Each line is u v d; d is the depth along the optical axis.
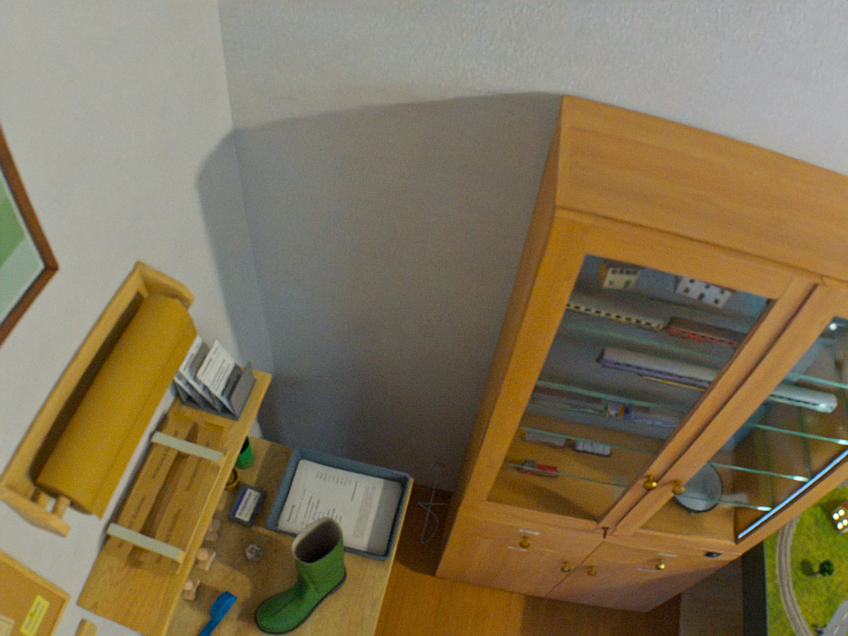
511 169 1.241
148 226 1.055
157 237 1.097
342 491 1.590
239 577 1.405
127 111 0.892
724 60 0.941
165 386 0.986
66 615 0.934
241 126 1.301
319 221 1.476
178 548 1.067
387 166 1.306
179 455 1.203
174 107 1.036
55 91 0.705
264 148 1.337
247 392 1.318
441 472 2.350
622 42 0.973
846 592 1.442
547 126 1.143
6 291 0.695
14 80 0.620
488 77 1.093
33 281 0.746
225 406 1.301
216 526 1.472
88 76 0.766
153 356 0.947
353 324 1.755
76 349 0.898
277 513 1.520
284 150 1.330
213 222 1.333
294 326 1.829
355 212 1.428
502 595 2.225
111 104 0.843
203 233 1.295
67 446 0.798
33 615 0.806
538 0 0.954
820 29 0.838
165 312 0.994
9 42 0.589
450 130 1.202
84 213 0.848
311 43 1.111
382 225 1.441
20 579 0.777
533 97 1.103
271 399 2.077
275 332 1.877
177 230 1.172
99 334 0.941
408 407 2.031
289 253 1.587
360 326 1.755
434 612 2.163
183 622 1.305
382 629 2.102
